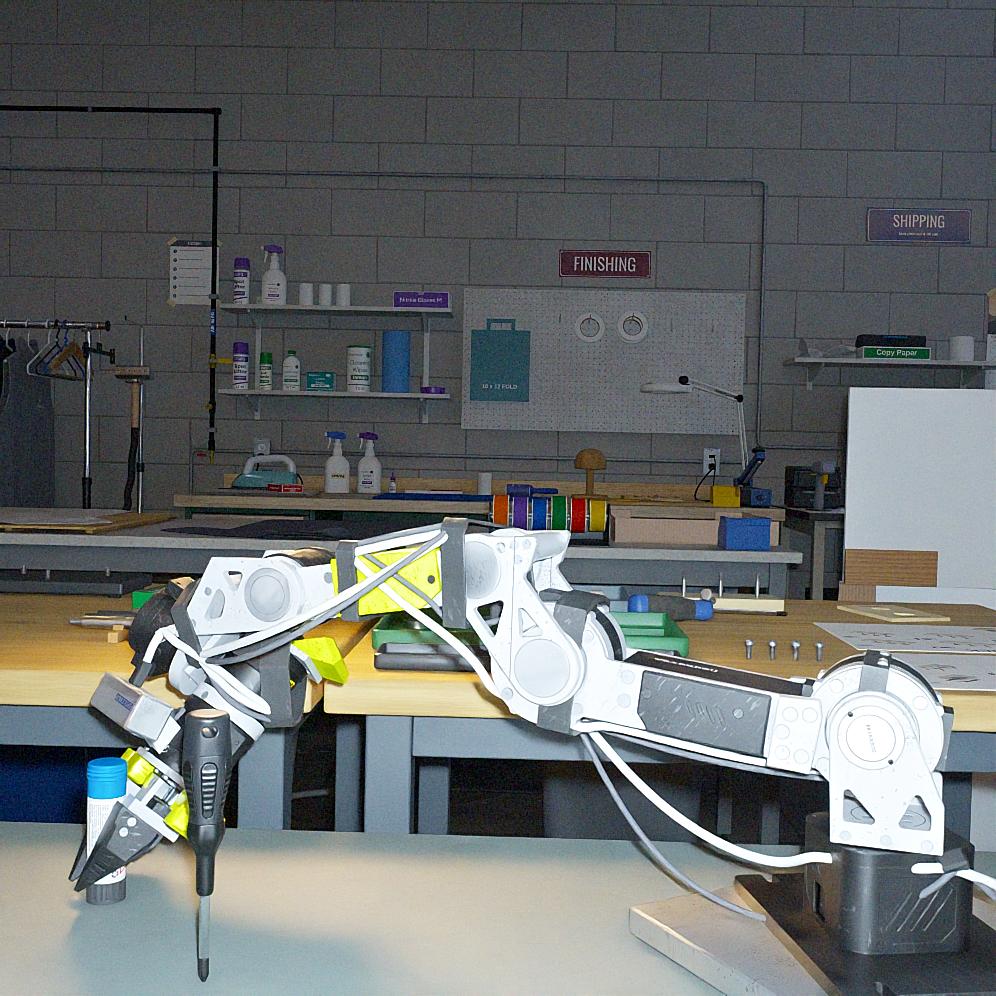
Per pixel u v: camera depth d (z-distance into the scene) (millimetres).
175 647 844
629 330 5147
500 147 5162
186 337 5226
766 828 2751
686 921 734
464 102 5160
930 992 622
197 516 4495
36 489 5002
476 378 5107
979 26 5092
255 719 847
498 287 5184
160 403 5238
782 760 693
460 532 746
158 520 3310
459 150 5167
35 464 4985
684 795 3138
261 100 5182
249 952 724
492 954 729
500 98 5156
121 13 5184
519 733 1021
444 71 5158
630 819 779
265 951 726
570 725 751
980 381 5144
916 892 672
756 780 4038
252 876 853
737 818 3605
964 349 4950
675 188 5149
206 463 5242
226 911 788
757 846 945
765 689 713
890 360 4900
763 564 2736
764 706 701
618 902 819
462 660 1018
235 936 748
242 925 765
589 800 3146
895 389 2165
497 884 848
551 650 735
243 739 814
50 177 5218
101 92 5200
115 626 1143
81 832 942
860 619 1421
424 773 1555
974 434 2153
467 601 755
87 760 2885
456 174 5150
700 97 5133
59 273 5230
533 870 879
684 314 5139
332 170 5184
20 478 4834
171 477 5249
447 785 1555
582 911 802
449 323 5195
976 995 624
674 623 1209
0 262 5235
